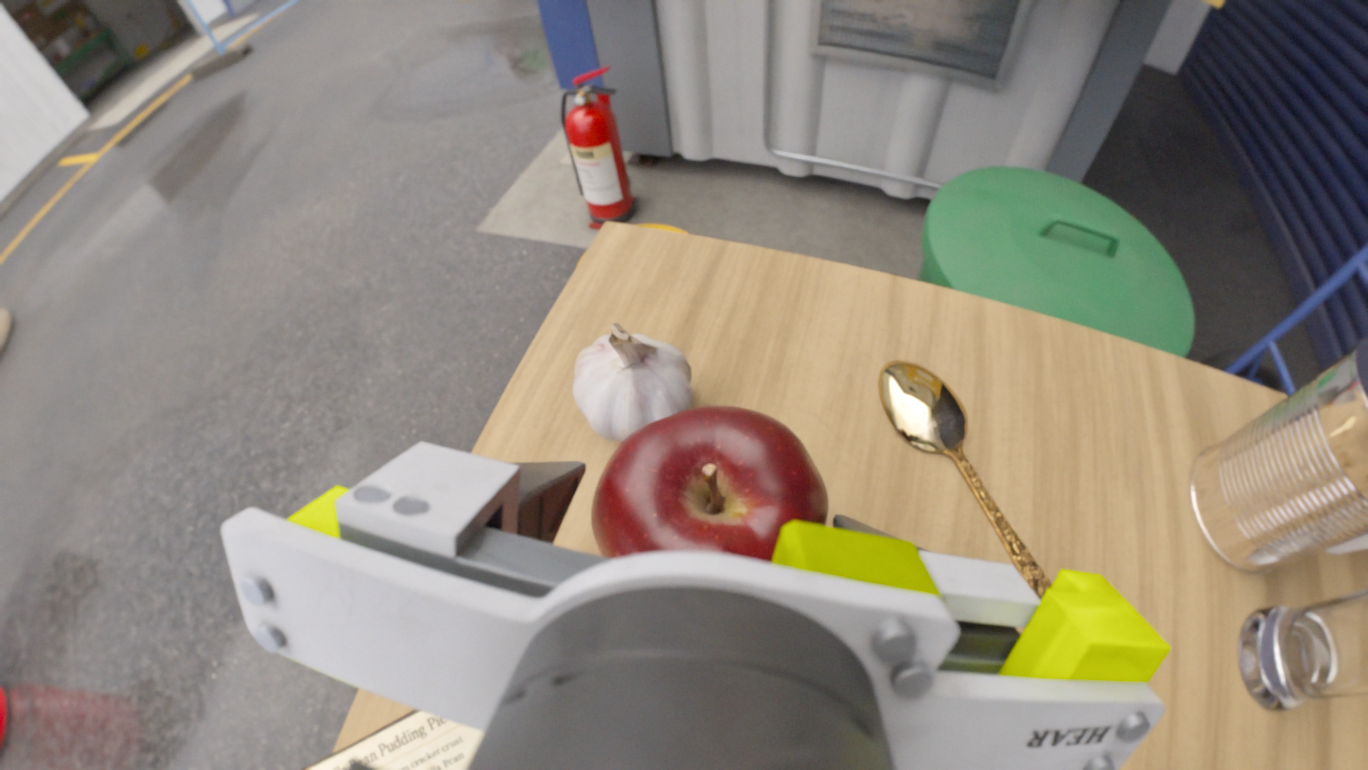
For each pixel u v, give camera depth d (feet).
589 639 0.176
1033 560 0.671
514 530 0.331
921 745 0.218
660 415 0.730
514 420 0.872
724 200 5.262
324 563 0.215
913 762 0.222
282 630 0.237
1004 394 0.817
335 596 0.221
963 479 0.752
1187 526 0.664
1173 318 1.922
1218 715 0.516
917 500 0.744
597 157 4.424
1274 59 4.323
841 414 0.826
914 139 4.115
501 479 0.299
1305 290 3.954
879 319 0.914
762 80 4.250
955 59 3.323
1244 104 5.105
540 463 0.473
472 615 0.214
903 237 4.819
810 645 0.179
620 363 0.729
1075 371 0.827
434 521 0.244
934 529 0.720
